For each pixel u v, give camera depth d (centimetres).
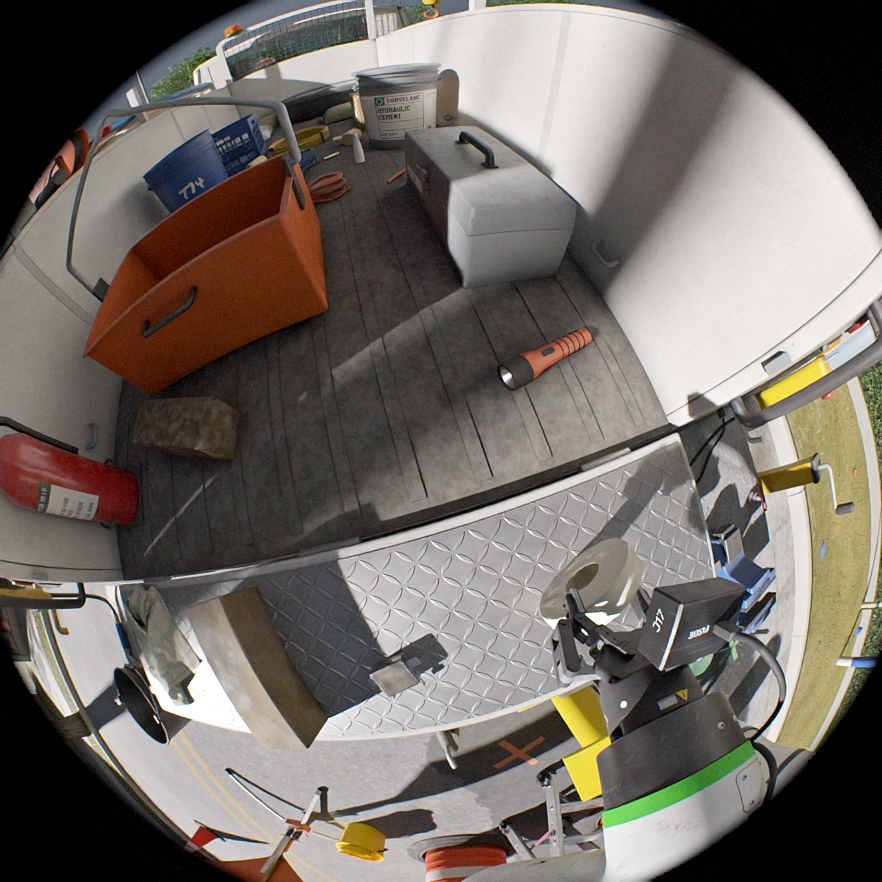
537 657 33.5
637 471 40.1
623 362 49.5
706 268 26.7
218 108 63.9
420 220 59.9
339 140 77.1
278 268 36.4
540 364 44.8
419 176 51.3
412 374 48.6
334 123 93.8
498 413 46.9
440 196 44.4
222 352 47.3
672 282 34.4
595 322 51.8
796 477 46.4
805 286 12.0
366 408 47.2
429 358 49.4
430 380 48.3
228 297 36.6
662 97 12.1
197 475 44.0
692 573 35.5
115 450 45.6
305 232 40.7
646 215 32.1
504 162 41.1
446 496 43.6
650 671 13.0
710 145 12.6
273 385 48.3
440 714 31.2
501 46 24.1
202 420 37.3
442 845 61.9
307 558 37.5
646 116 17.6
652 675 12.6
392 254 56.4
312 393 48.0
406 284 53.9
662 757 6.3
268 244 31.6
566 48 14.7
